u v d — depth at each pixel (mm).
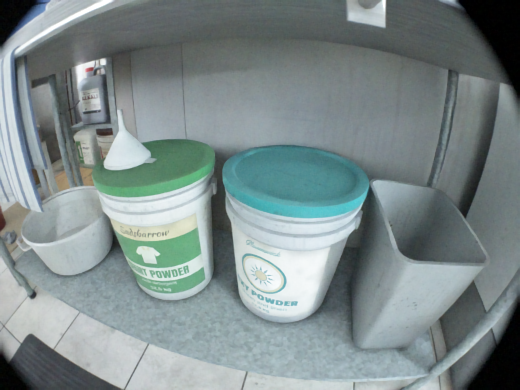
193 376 619
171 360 661
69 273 687
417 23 185
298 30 431
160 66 774
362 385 561
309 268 483
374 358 481
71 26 129
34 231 718
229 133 851
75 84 2335
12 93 164
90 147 1826
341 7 207
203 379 613
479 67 271
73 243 637
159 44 631
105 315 586
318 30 401
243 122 821
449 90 504
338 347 525
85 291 649
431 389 475
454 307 635
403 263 342
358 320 520
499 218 480
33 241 685
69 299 610
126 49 608
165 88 813
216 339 560
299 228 426
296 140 811
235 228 527
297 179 484
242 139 852
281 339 560
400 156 744
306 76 700
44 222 790
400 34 272
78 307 592
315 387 581
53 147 2140
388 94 658
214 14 289
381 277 413
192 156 589
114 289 673
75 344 641
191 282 647
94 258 733
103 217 726
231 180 468
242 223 471
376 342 480
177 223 533
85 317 753
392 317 415
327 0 190
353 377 446
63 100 969
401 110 670
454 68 423
